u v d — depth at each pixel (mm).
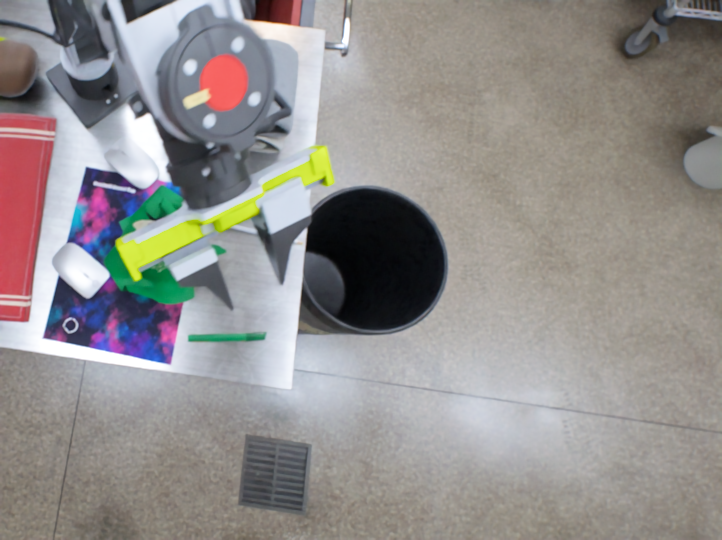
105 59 702
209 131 219
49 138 764
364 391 1562
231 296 721
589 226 1662
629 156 1711
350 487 1506
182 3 228
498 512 1488
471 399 1554
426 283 1059
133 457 1529
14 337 712
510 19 1822
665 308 1605
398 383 1566
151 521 1492
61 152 769
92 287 707
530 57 1790
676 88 1760
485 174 1703
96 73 703
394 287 1221
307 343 1594
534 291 1620
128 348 707
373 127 1741
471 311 1609
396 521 1486
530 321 1601
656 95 1756
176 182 300
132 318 715
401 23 1823
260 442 1536
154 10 251
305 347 1591
